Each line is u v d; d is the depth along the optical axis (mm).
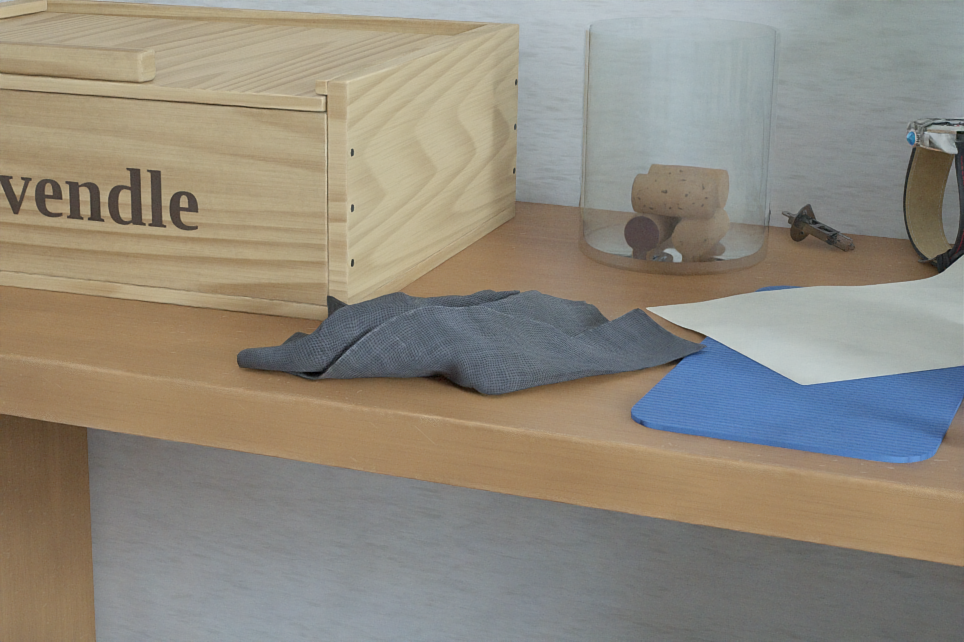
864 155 1117
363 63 1003
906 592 1160
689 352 862
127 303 944
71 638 1381
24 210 958
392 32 1140
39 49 931
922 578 1154
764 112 1133
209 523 1347
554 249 1075
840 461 733
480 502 1258
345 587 1317
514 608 1269
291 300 920
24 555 1312
